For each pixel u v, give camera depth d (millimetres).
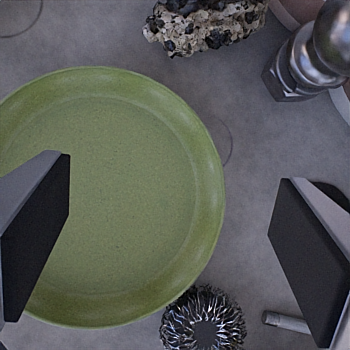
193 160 344
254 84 361
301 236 69
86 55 341
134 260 337
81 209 333
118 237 336
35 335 330
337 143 370
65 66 338
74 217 331
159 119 342
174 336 313
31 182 65
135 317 313
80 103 334
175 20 301
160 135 343
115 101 338
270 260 359
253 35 361
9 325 328
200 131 329
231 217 355
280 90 340
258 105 361
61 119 331
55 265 328
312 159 367
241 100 359
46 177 68
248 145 359
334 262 56
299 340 361
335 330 58
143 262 338
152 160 341
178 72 351
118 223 336
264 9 323
